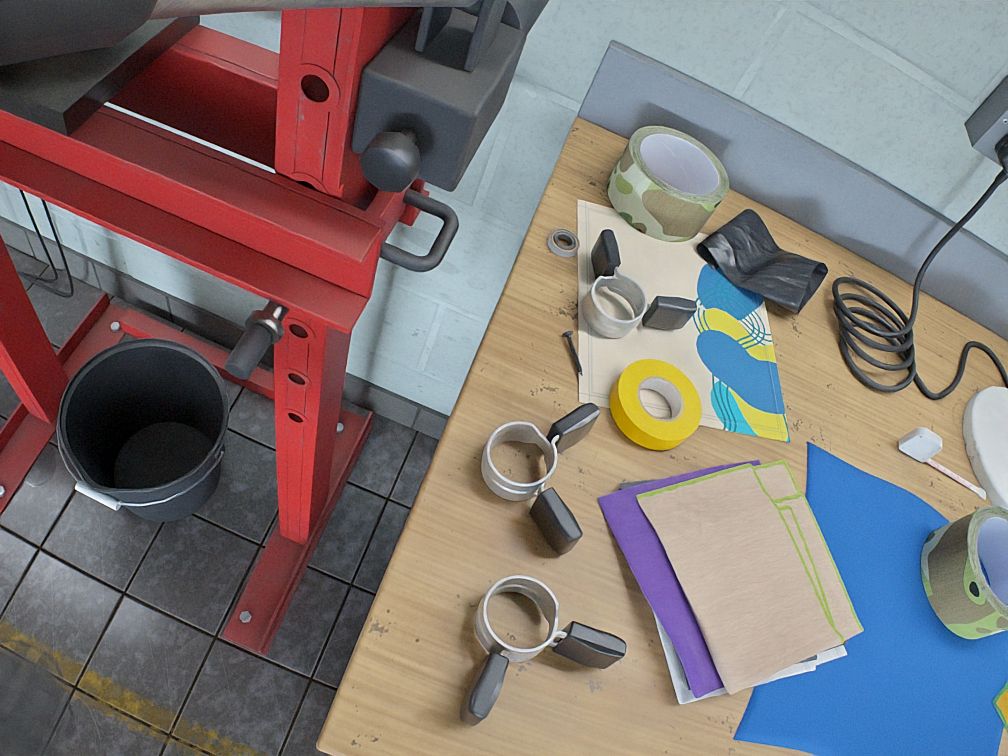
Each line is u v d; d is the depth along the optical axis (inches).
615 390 22.12
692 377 24.03
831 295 28.95
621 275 23.81
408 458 57.86
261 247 22.61
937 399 27.50
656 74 27.43
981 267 29.16
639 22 26.44
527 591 18.07
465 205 37.57
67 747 38.92
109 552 46.71
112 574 45.99
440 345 48.70
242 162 19.97
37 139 21.44
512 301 23.56
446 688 16.49
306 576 50.36
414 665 16.58
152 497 42.32
